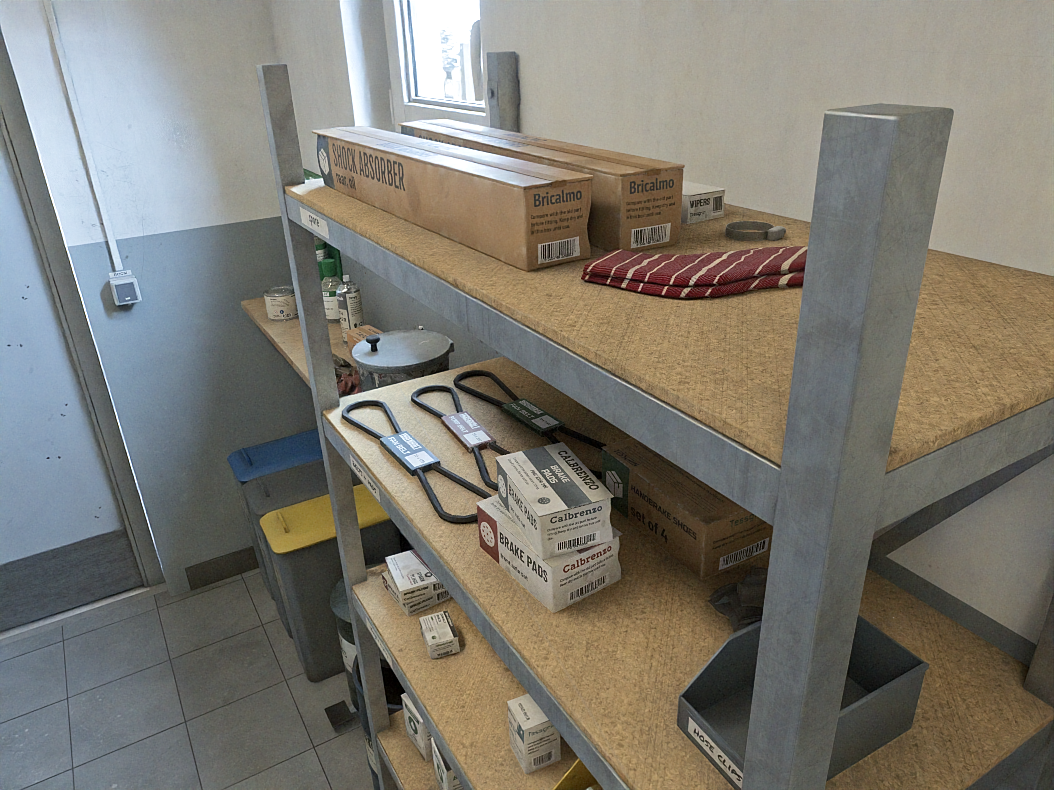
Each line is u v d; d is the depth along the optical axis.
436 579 1.343
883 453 0.365
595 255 0.721
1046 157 0.610
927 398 0.431
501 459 0.870
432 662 1.243
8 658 2.578
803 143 0.803
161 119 2.282
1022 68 0.609
